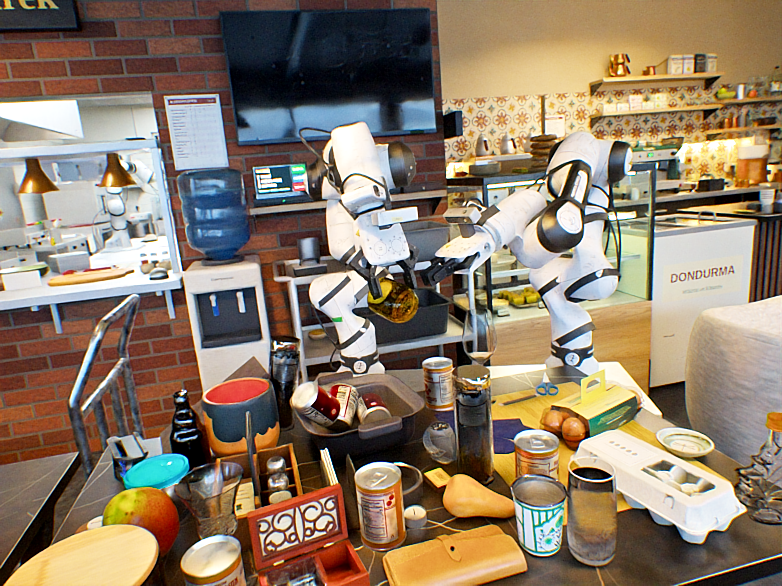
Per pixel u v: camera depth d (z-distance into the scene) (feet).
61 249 18.870
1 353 7.996
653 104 16.134
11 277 7.960
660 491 2.593
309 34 7.886
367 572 2.341
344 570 2.514
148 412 8.691
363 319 5.258
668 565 2.409
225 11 7.782
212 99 7.961
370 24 8.060
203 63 7.851
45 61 7.388
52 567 2.045
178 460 3.116
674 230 8.863
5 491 3.504
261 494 2.932
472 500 2.768
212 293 7.450
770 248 9.669
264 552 2.431
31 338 8.050
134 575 1.965
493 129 15.717
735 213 9.758
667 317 9.189
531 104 15.839
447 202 9.180
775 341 5.413
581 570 2.423
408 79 8.359
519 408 4.058
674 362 9.423
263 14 7.687
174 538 2.720
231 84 7.774
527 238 3.857
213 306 7.424
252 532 2.373
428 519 2.865
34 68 7.371
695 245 9.023
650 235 8.588
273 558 2.433
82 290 7.442
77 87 7.536
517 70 15.539
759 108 17.749
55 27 7.156
